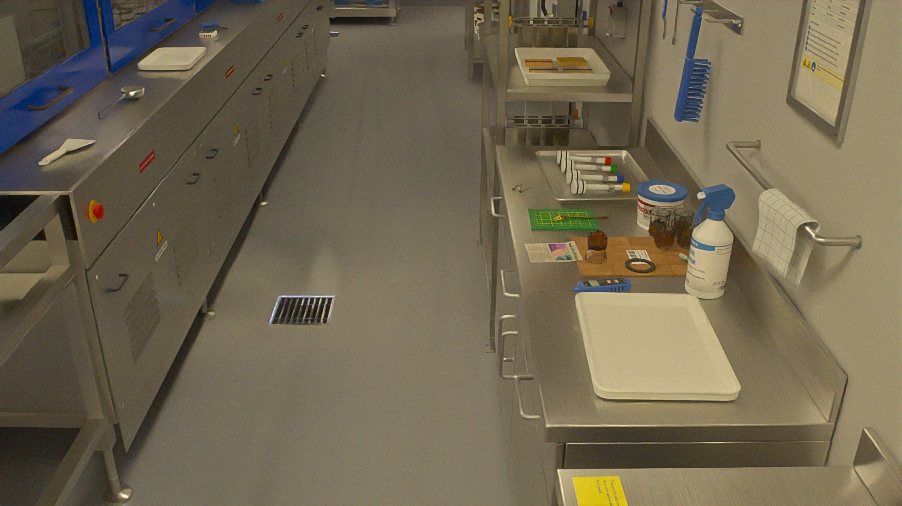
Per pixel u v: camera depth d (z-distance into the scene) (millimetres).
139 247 2587
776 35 1737
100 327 2286
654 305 1827
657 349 1670
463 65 7543
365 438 2818
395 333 3423
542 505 1658
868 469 1303
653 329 1739
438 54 7932
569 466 1496
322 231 4314
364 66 7496
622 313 1798
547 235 2161
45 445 2765
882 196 1315
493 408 2971
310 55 6003
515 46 3502
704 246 1810
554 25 3368
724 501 1285
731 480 1328
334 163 5226
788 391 1546
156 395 3027
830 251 1496
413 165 5199
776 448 1482
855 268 1404
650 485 1318
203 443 2786
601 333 1724
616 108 3345
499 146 2791
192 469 2669
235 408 2962
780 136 1721
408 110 6265
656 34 2718
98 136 2501
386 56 7850
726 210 2052
